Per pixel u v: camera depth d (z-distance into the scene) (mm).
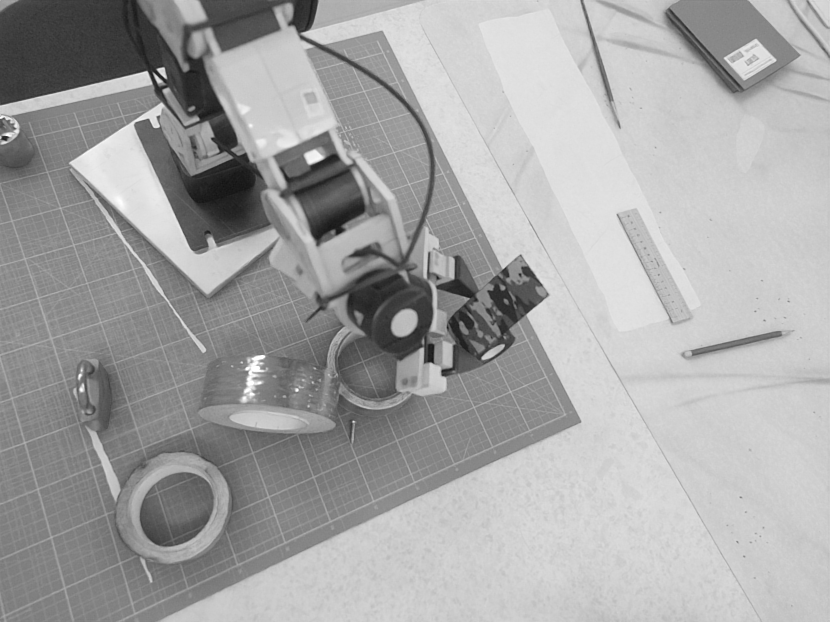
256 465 789
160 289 840
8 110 891
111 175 866
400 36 1031
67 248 840
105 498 754
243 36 527
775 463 894
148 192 866
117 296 830
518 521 818
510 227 952
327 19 1950
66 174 872
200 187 829
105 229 855
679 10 1109
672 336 932
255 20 529
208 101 693
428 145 598
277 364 694
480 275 916
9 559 723
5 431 762
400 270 541
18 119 886
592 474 851
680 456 877
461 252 923
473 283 732
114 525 747
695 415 899
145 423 786
